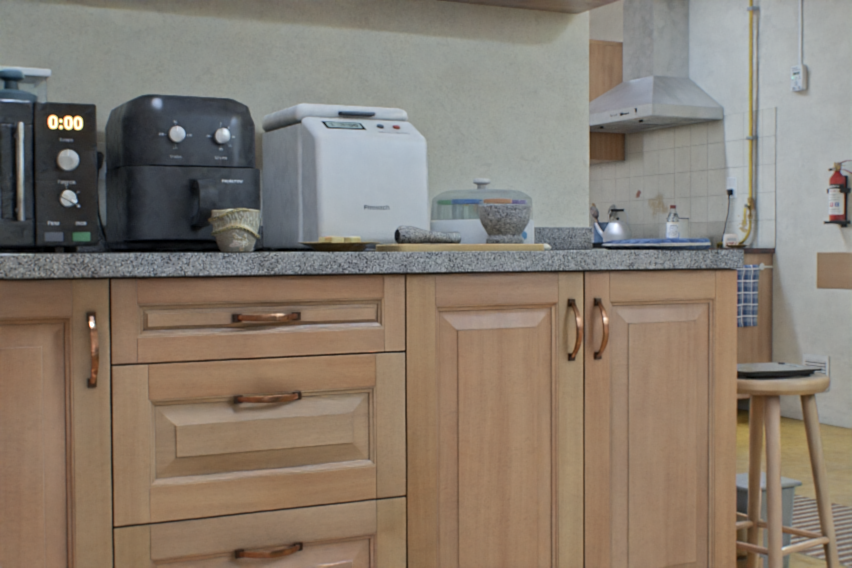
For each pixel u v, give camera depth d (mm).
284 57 2744
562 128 3088
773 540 2679
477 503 2340
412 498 2275
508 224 2366
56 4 2514
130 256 2003
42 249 2500
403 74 2880
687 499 2573
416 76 2896
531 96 3043
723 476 2615
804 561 3384
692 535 2582
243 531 2126
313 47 2775
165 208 2273
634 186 7403
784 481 3206
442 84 2928
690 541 2580
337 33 2801
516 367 2372
